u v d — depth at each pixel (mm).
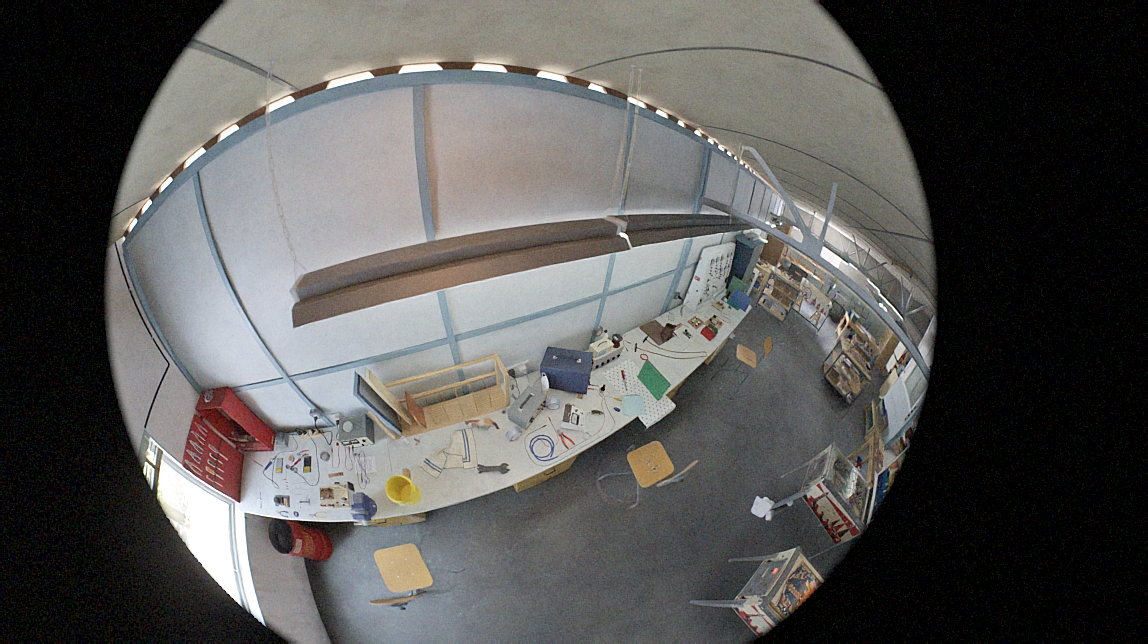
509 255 741
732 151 1602
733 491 1282
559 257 791
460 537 1321
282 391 1002
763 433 1714
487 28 404
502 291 1403
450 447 1337
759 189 2649
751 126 690
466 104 788
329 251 848
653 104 1054
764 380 2413
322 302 527
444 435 1425
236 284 613
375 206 861
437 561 1078
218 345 615
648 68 567
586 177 1227
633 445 1902
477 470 1232
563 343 1959
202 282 454
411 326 1252
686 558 868
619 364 1972
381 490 1009
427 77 632
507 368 1792
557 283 1562
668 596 570
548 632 490
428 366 1459
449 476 1179
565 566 1092
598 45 476
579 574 1006
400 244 1002
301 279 541
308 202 695
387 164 793
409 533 1264
